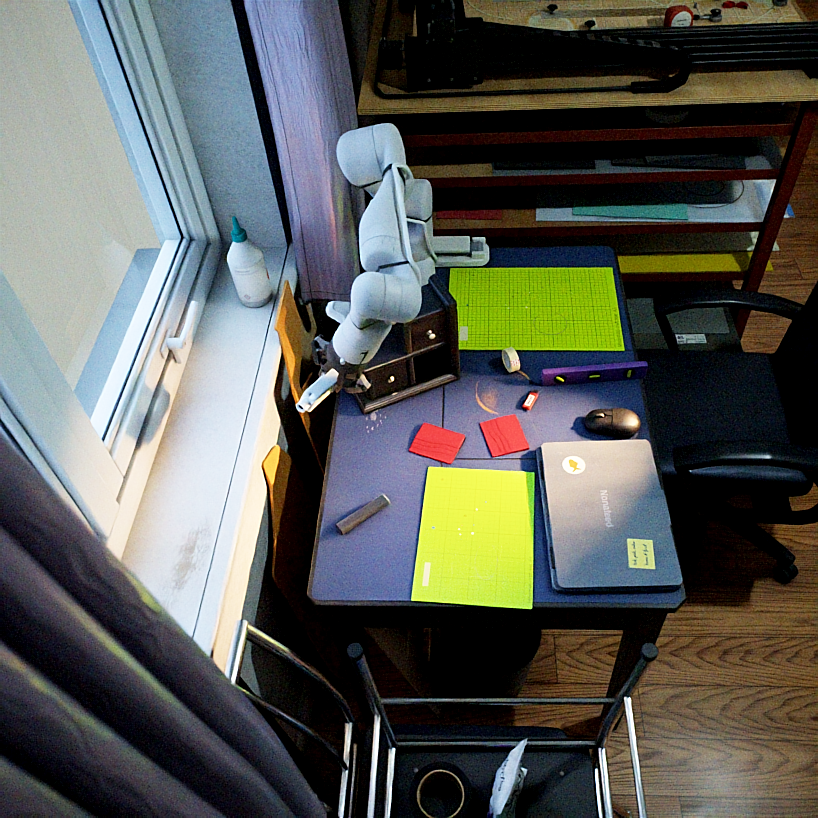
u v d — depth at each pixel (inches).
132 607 22.53
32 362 41.97
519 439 64.75
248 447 57.32
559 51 76.82
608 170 88.63
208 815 24.00
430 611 58.80
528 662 70.82
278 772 34.74
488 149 93.15
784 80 77.84
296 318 68.80
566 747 56.15
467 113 88.56
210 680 27.42
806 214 129.29
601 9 85.81
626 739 75.98
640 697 78.57
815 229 126.55
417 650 74.78
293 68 57.48
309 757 76.49
